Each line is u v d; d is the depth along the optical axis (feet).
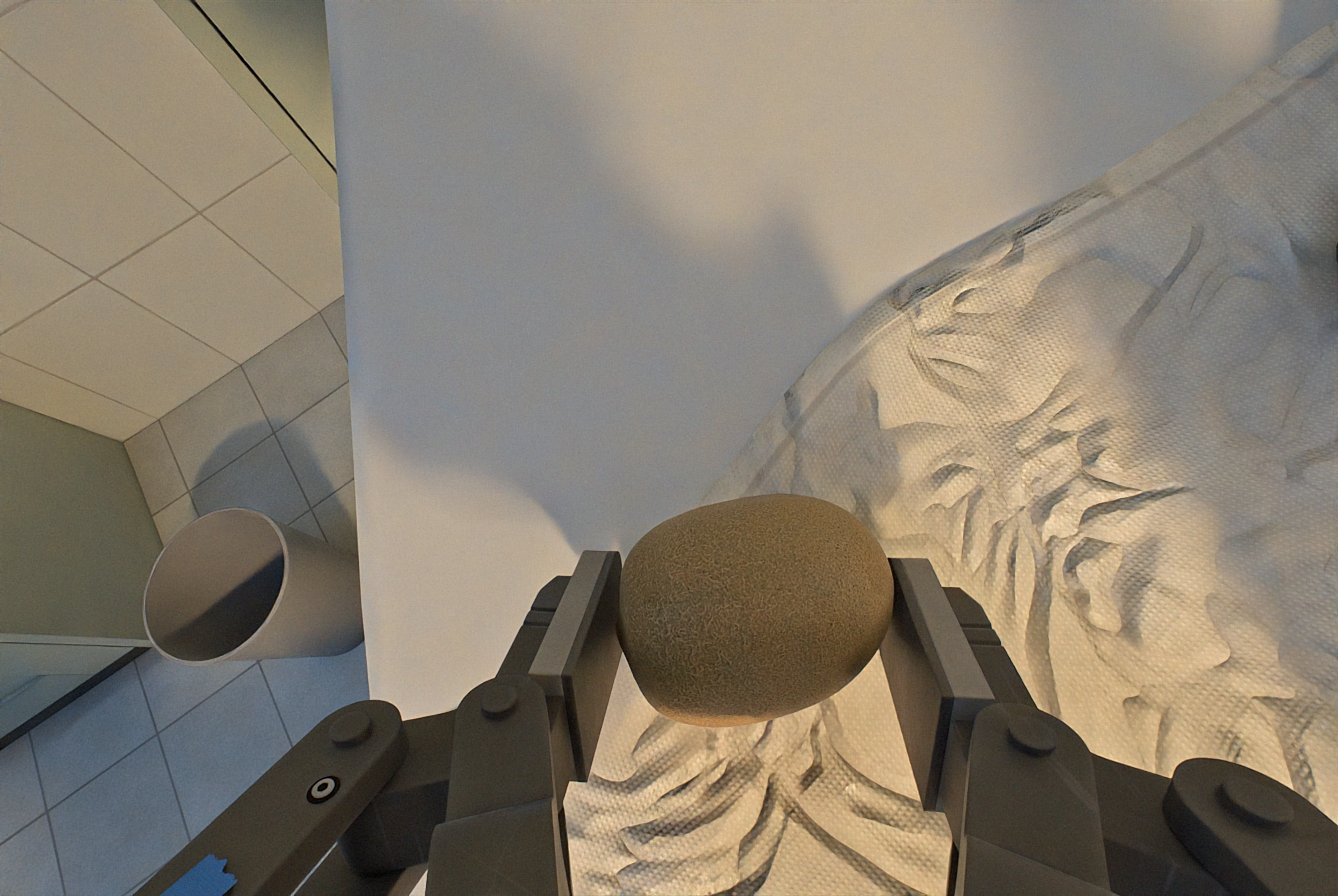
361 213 0.648
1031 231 0.517
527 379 0.552
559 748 0.296
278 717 3.531
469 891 0.188
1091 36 0.574
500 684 0.290
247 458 4.136
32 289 3.365
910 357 0.498
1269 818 0.211
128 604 3.489
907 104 0.583
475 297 0.590
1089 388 0.468
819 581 0.307
